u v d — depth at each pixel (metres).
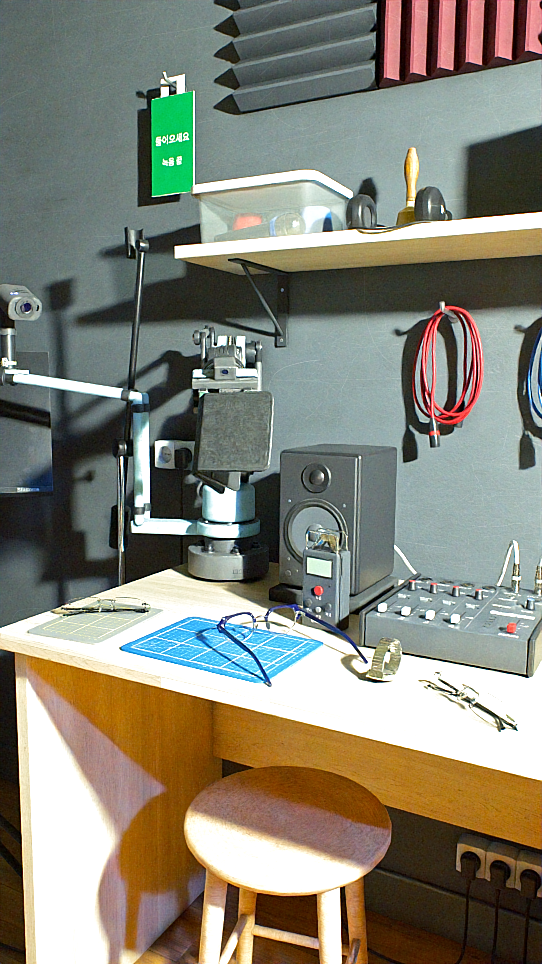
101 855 1.350
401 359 1.456
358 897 1.241
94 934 1.349
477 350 1.344
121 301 1.759
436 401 1.433
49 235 1.840
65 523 1.923
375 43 1.384
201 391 1.071
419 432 1.455
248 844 1.097
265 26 1.495
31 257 1.876
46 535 1.959
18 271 1.902
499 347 1.367
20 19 1.807
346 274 1.489
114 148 1.720
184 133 1.583
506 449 1.381
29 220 1.865
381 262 1.409
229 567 1.403
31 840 1.198
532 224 1.091
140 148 1.686
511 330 1.354
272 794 1.232
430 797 1.427
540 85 1.286
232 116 1.569
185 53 1.605
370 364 1.487
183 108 1.578
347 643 1.097
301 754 1.553
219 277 1.627
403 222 1.312
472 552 1.433
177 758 1.541
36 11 1.782
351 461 1.213
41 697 1.191
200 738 1.613
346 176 1.467
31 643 1.104
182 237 1.660
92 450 1.852
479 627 1.018
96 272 1.784
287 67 1.469
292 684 0.945
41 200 1.840
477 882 1.503
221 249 1.340
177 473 1.739
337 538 1.123
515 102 1.308
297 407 1.573
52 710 1.215
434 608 1.102
